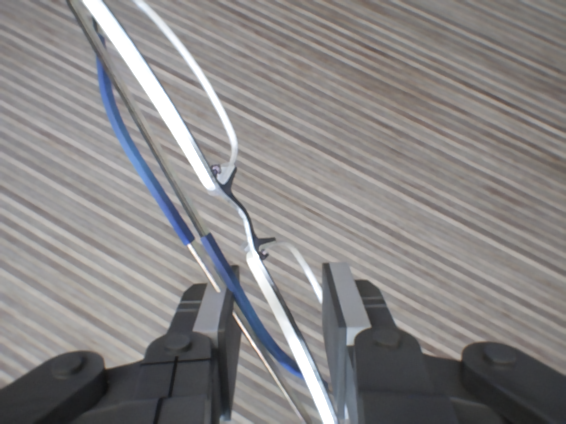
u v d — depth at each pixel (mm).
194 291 122
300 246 355
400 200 370
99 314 333
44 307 333
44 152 372
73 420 79
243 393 319
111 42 409
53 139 376
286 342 331
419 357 83
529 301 347
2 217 354
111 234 352
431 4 435
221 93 396
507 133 393
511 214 369
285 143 383
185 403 66
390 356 84
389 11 431
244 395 319
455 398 80
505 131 394
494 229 365
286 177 373
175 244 352
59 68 398
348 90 401
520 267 355
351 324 96
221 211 361
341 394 100
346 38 419
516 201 373
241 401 318
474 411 80
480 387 79
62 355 87
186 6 424
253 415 315
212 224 358
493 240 362
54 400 75
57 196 361
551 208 372
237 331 122
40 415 72
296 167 376
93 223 355
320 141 384
